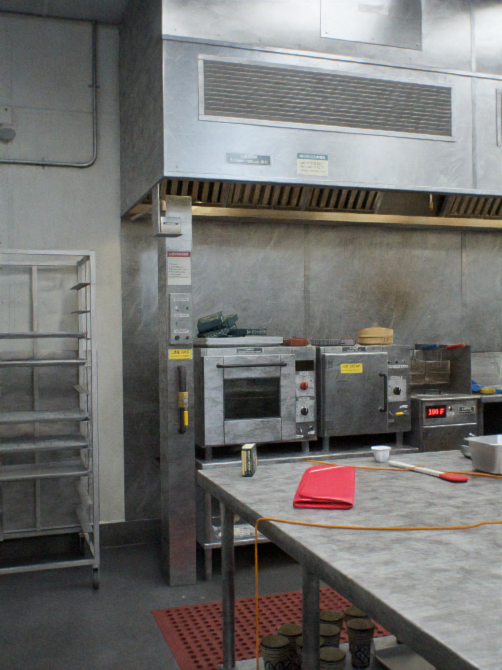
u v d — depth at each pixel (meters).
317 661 1.681
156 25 3.367
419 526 1.674
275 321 4.759
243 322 4.688
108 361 4.415
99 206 4.392
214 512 4.466
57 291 4.315
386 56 3.612
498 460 2.215
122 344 4.438
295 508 1.857
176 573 3.739
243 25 3.369
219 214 4.439
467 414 4.305
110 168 4.412
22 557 4.239
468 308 5.240
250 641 3.044
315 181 3.477
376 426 4.109
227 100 3.337
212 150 3.324
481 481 2.148
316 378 4.104
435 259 5.149
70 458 4.341
